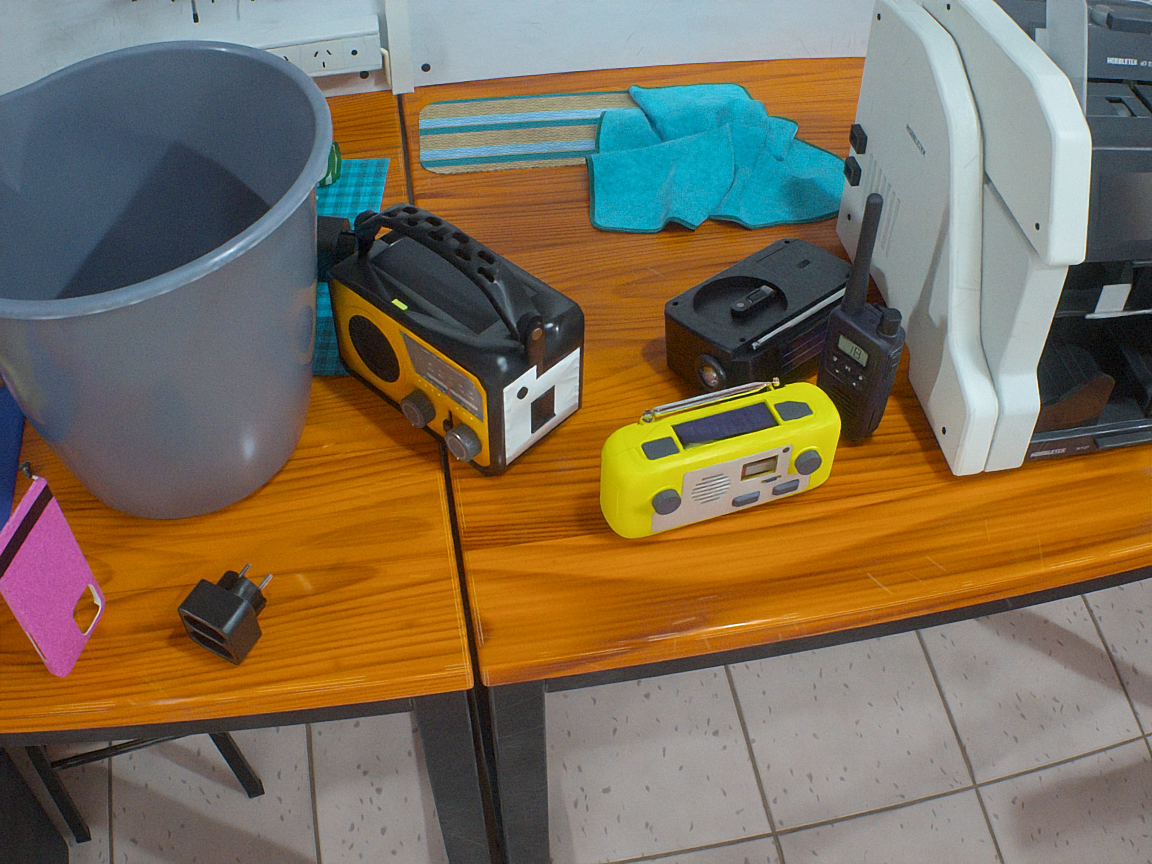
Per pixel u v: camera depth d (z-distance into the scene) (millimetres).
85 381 711
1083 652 1711
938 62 846
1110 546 881
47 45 1150
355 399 974
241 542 871
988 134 836
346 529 883
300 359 840
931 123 866
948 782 1568
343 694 801
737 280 997
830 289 970
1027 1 860
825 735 1624
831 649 1722
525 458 934
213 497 859
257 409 814
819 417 864
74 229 898
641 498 841
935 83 847
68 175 870
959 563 870
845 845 1507
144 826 1490
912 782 1570
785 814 1540
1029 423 886
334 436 946
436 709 860
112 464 792
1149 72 828
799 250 1018
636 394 983
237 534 876
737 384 938
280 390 828
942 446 926
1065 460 942
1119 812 1519
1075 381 923
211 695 782
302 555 865
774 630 842
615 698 1663
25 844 1260
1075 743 1603
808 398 876
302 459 928
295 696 793
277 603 836
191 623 789
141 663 795
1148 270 933
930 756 1597
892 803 1548
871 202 811
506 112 1264
